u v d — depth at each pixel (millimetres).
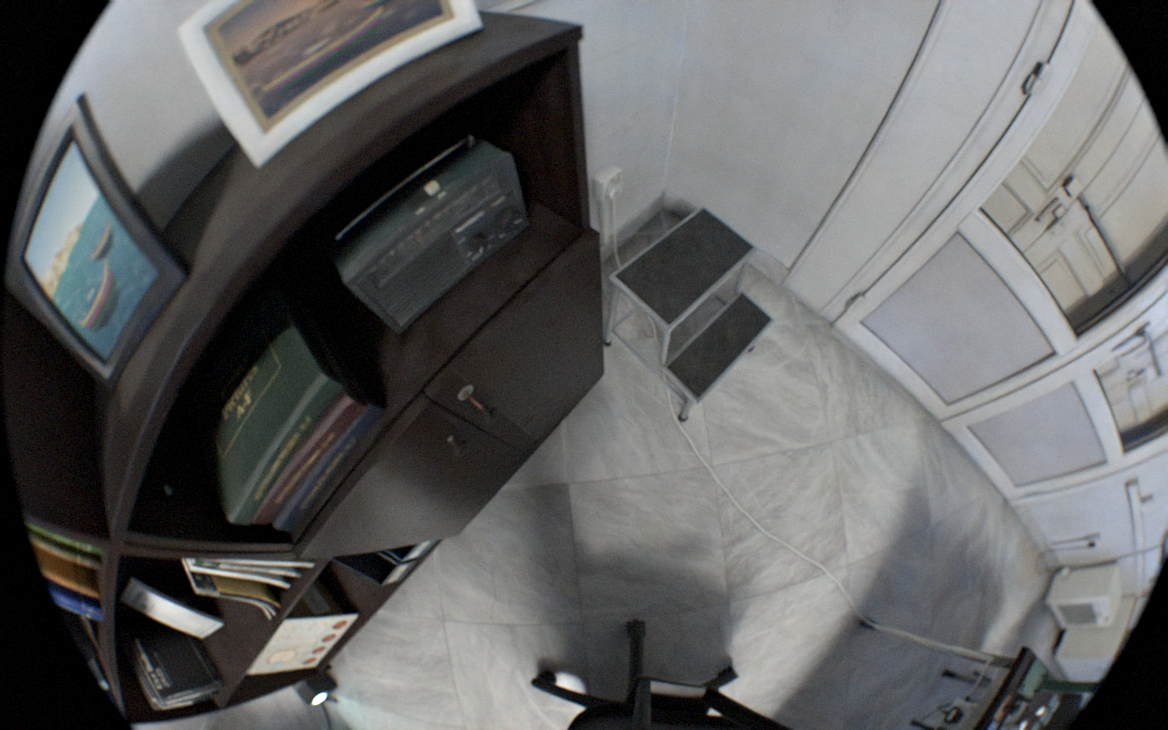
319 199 194
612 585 983
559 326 643
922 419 1128
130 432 117
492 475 874
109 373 118
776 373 1224
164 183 186
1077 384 442
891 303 1002
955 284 749
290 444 315
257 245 170
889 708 661
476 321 484
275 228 176
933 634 770
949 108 447
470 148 421
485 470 805
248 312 360
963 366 881
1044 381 568
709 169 1185
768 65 730
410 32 228
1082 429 455
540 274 514
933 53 380
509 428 762
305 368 328
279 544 334
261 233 173
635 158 1101
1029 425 700
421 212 380
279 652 554
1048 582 652
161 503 172
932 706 592
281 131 200
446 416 508
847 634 849
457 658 874
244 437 296
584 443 1152
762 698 789
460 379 480
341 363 417
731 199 1225
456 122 508
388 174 474
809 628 880
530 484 1105
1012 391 714
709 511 1061
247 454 289
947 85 410
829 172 862
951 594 826
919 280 855
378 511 492
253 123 176
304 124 212
